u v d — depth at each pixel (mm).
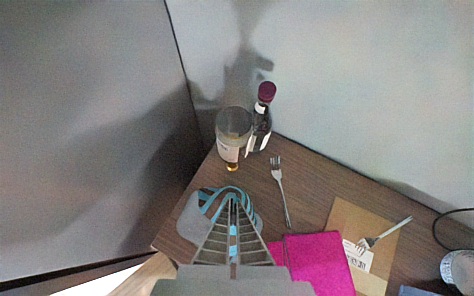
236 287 85
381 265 451
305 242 457
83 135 334
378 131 377
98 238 513
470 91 253
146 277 573
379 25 241
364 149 438
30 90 240
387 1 220
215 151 526
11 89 224
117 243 617
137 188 569
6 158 251
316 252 448
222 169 512
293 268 441
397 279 448
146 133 485
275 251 454
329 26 268
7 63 212
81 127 323
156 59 400
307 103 404
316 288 427
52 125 282
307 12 267
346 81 323
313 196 497
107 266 629
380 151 419
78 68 277
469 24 205
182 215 479
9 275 333
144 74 390
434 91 273
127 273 1223
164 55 415
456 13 203
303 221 480
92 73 298
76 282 518
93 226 472
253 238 142
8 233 298
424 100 290
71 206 383
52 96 265
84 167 367
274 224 476
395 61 266
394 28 237
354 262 452
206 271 103
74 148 330
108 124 369
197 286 85
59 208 360
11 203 282
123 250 679
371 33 252
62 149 312
